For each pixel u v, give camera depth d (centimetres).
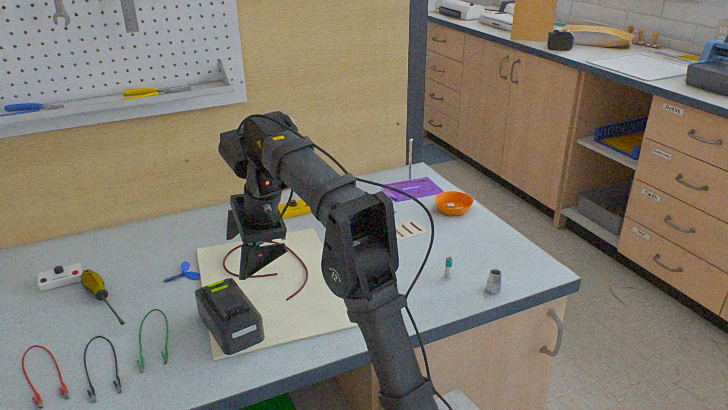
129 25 115.8
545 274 120.5
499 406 131.5
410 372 73.9
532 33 278.0
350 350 100.6
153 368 96.9
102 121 125.8
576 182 274.3
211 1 124.8
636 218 233.7
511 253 127.9
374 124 160.3
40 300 113.9
